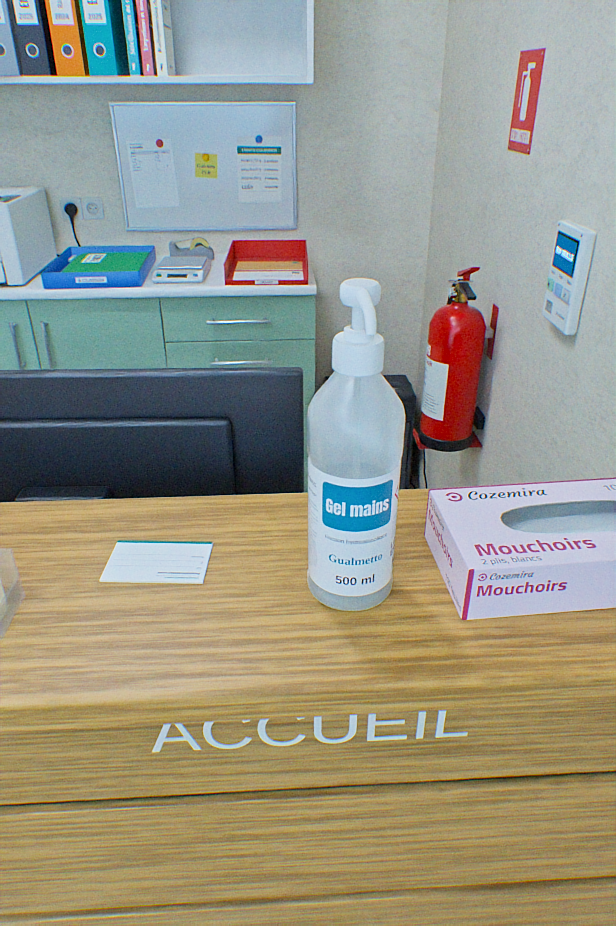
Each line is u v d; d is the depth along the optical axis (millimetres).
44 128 2156
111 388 706
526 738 600
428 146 2252
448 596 528
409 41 2098
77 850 643
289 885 696
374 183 2300
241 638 488
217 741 576
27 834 626
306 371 2170
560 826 672
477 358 1702
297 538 595
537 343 1441
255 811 629
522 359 1531
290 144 2214
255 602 522
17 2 1738
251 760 592
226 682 452
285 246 2300
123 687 448
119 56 1869
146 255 2215
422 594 530
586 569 491
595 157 1162
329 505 467
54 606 518
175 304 2035
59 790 596
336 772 607
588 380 1212
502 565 483
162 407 718
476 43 1796
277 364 2152
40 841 632
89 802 621
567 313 1237
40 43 1785
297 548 582
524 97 1467
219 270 2175
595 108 1156
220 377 702
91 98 2122
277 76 1855
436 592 532
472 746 601
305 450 2316
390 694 453
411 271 2459
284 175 2261
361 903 722
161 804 620
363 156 2255
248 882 689
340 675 457
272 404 720
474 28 1809
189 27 2029
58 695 442
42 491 738
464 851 684
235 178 2256
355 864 684
